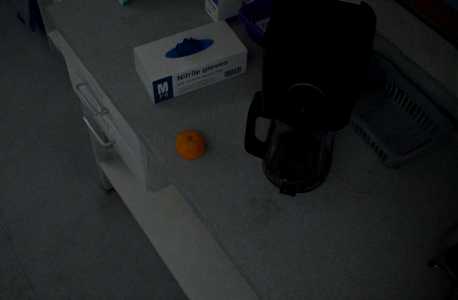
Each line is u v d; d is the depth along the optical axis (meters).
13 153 2.473
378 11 1.277
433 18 1.118
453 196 1.123
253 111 1.085
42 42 2.903
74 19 1.556
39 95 2.673
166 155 1.247
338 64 0.845
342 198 1.145
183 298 2.009
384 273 1.036
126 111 1.334
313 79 0.872
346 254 1.068
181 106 1.330
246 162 1.219
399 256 1.054
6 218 2.271
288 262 1.069
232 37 1.351
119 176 2.108
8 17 3.056
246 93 1.339
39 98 2.662
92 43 1.489
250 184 1.184
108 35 1.503
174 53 1.331
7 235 2.223
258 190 1.173
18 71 2.786
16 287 2.083
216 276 1.836
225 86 1.358
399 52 1.262
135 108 1.338
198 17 1.520
